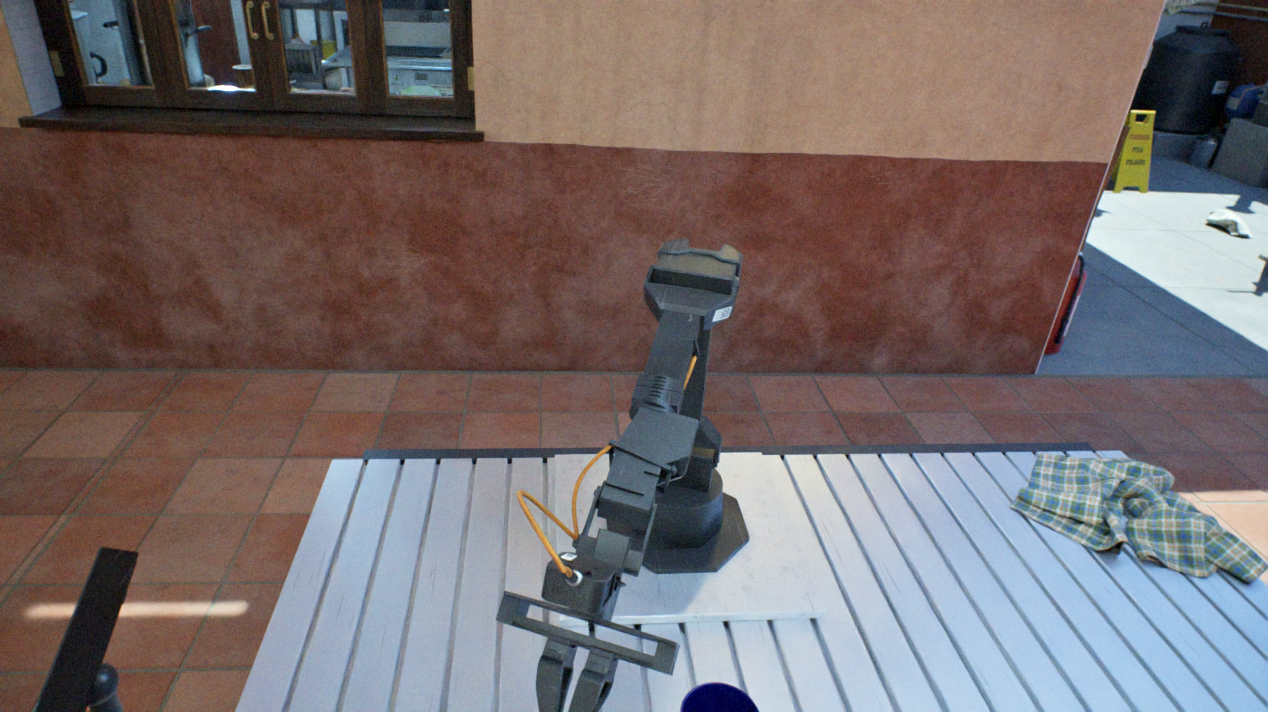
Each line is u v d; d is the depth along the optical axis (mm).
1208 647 1014
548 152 2736
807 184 2866
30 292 2831
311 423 2750
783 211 2909
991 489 1290
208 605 2010
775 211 2907
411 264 2896
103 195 2685
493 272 2936
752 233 2942
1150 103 7316
